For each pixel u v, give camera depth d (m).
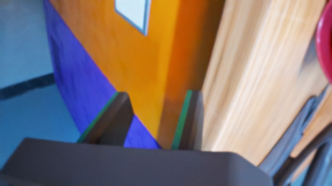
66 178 0.077
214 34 0.171
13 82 0.968
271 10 0.099
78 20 0.441
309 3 0.120
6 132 0.783
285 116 0.254
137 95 0.314
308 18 0.131
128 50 0.297
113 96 0.146
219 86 0.141
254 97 0.149
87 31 0.412
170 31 0.214
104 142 0.118
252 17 0.107
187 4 0.184
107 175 0.076
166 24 0.215
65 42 0.590
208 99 0.153
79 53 0.500
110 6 0.303
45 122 0.846
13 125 0.813
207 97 0.153
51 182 0.076
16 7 0.792
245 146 0.216
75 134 0.824
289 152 0.322
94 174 0.077
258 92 0.148
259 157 0.312
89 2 0.364
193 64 0.201
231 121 0.150
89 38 0.413
